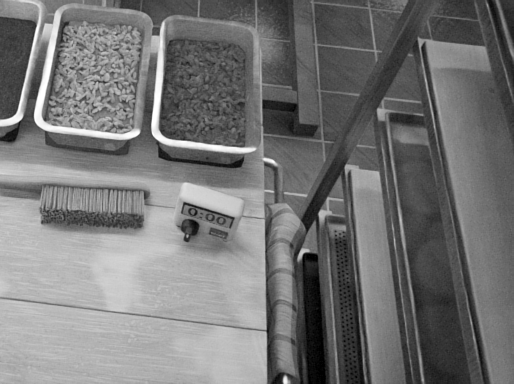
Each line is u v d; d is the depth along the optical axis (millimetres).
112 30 1202
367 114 1051
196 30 1203
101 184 1036
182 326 959
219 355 938
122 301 975
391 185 992
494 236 764
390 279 1057
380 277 1058
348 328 1183
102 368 923
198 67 1179
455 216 785
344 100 2363
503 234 766
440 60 905
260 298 986
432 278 913
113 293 981
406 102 2370
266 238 1203
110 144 1083
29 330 947
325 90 2385
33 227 1034
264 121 2301
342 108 2343
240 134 1110
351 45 2503
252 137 1066
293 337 1043
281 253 1112
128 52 1178
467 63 904
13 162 1095
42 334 945
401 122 1050
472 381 690
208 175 1096
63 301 972
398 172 1003
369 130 2297
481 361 697
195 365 930
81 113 1107
